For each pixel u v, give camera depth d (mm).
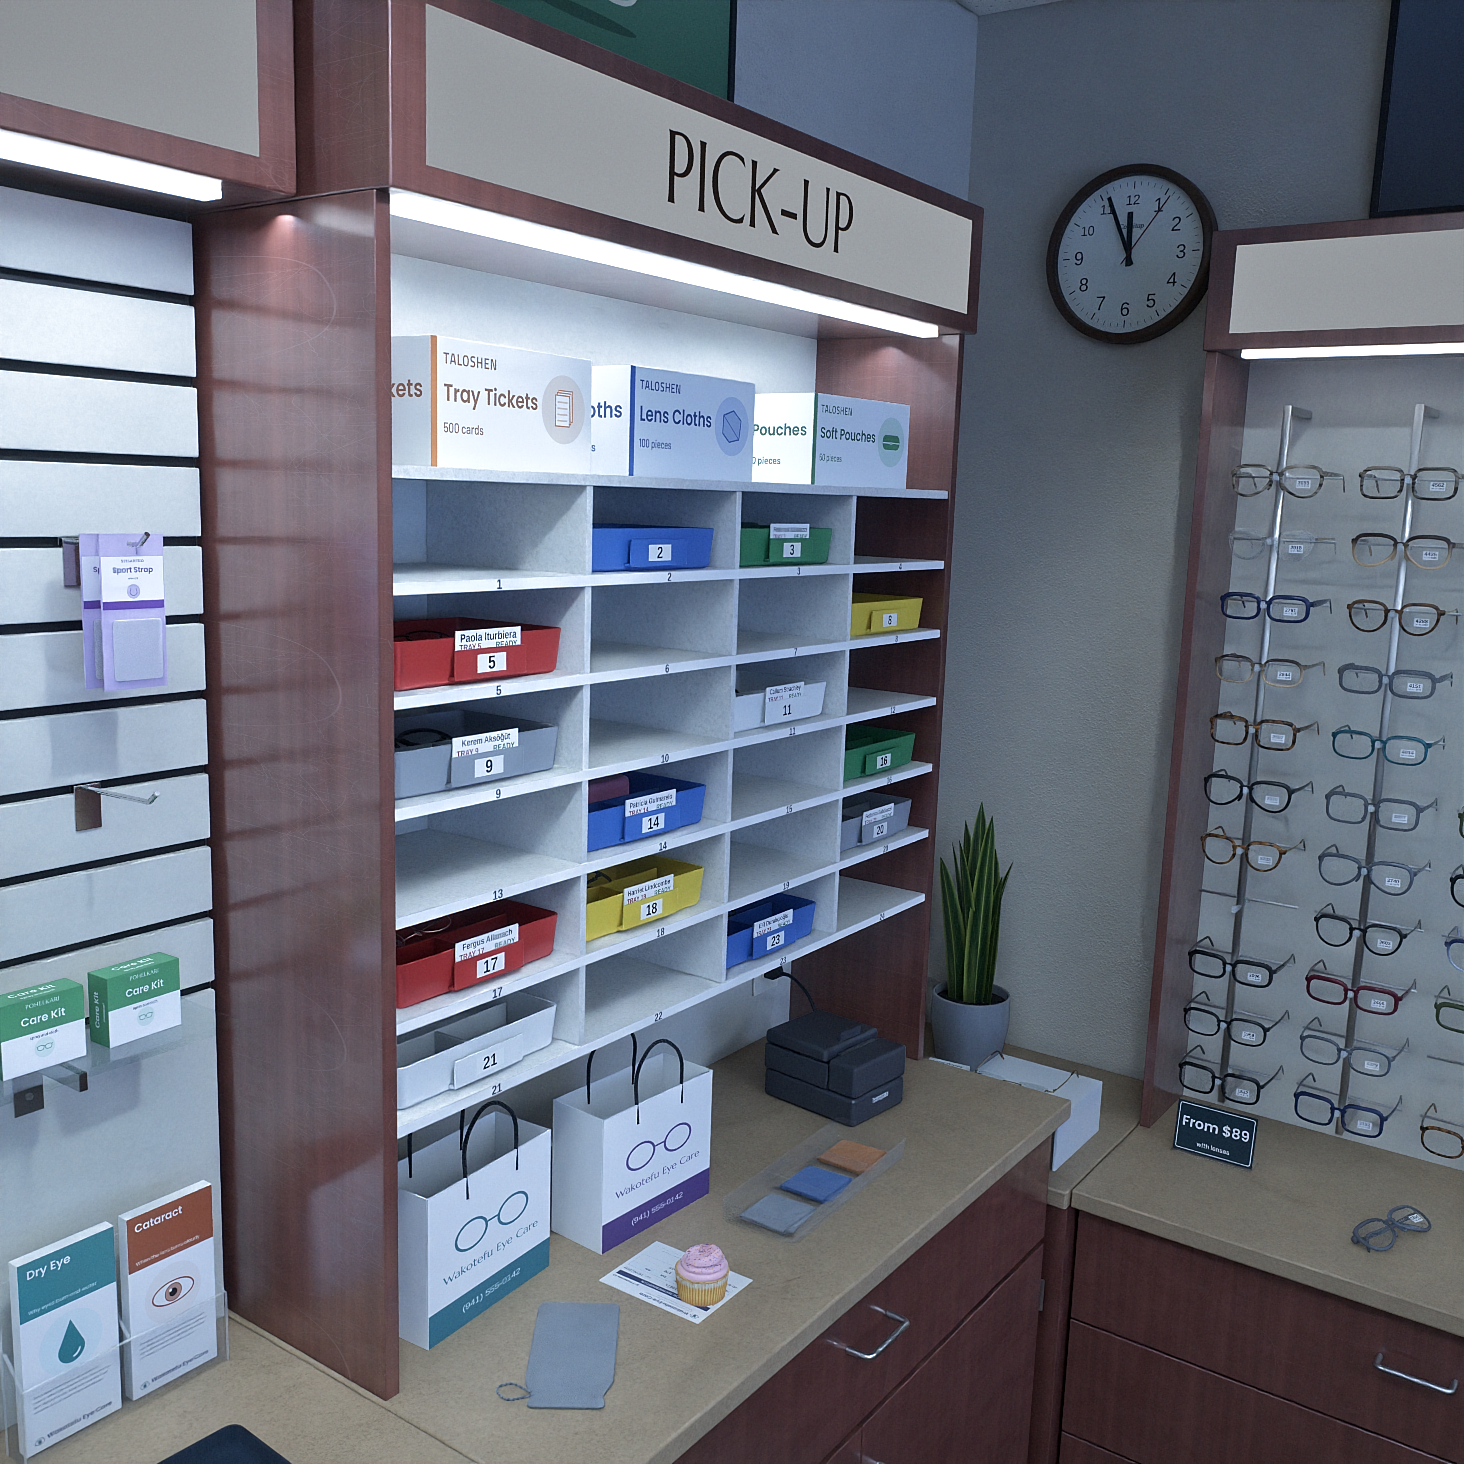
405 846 1584
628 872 1832
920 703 2133
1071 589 2611
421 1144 1730
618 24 1798
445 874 1476
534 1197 1597
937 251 1955
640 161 1432
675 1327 1524
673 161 1474
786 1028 2111
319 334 1256
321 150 1227
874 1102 2048
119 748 1335
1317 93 2271
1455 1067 2291
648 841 1644
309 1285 1436
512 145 1288
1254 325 2147
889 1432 1812
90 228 1250
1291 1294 2038
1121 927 2631
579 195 1367
